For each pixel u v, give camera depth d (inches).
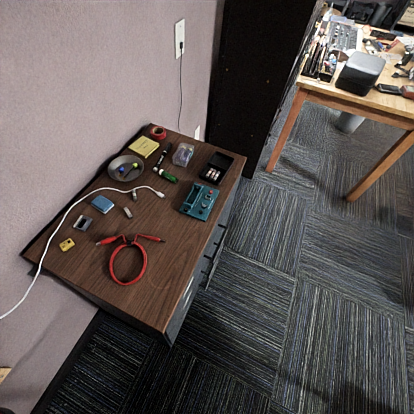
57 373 38.42
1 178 18.58
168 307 20.71
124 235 24.41
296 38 41.12
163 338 30.79
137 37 26.89
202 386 41.88
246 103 53.90
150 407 39.76
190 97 47.38
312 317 49.86
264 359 44.90
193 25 37.70
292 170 74.86
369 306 52.01
